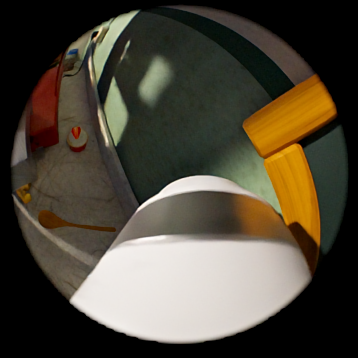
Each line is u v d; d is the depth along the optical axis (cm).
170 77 13.2
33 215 17.2
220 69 9.3
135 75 17.4
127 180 28.6
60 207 23.8
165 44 11.7
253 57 6.8
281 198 7.3
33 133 16.4
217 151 12.4
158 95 15.4
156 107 16.3
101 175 34.1
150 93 16.3
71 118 32.5
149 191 23.7
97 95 30.8
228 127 10.9
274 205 9.7
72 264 19.8
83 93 37.7
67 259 19.5
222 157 12.2
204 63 10.0
